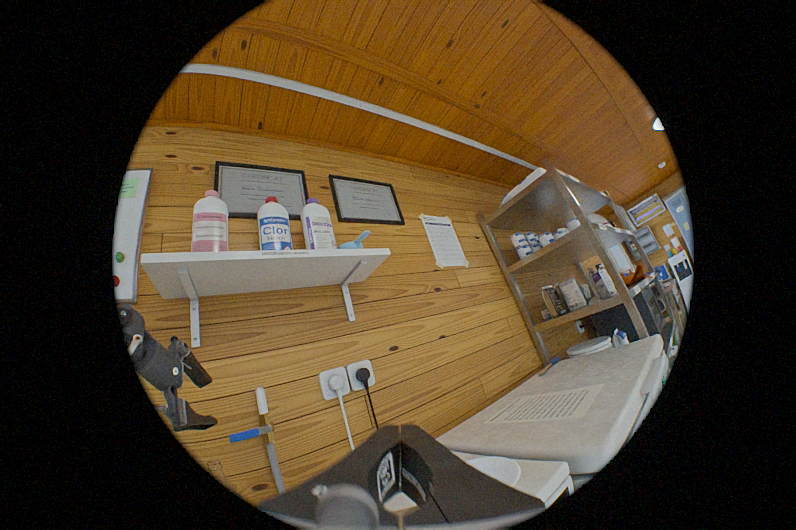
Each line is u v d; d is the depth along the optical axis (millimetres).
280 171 955
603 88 1285
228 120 907
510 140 1545
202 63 673
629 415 413
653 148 2155
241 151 913
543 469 360
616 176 2550
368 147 1280
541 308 1473
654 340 743
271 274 651
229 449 512
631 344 848
